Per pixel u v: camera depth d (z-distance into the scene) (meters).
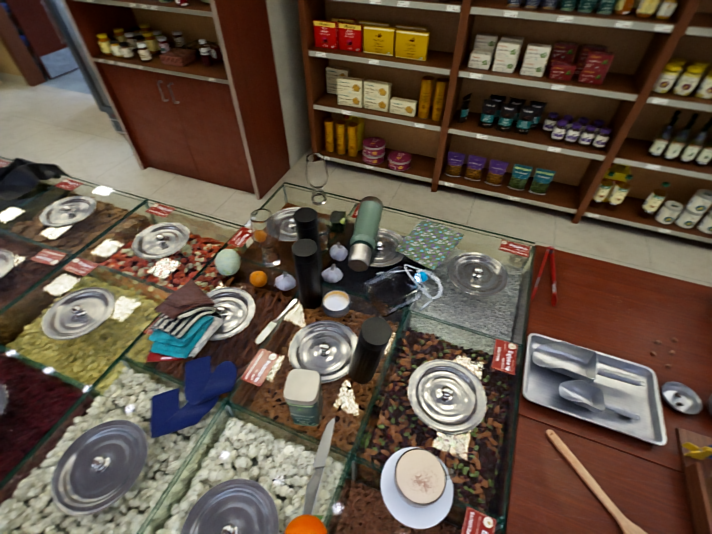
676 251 2.558
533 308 1.096
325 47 2.652
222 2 2.065
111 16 2.660
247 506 0.760
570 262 1.226
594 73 2.161
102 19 2.609
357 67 2.903
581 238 2.649
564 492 0.770
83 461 0.818
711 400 0.869
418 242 1.286
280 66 2.729
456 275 1.197
